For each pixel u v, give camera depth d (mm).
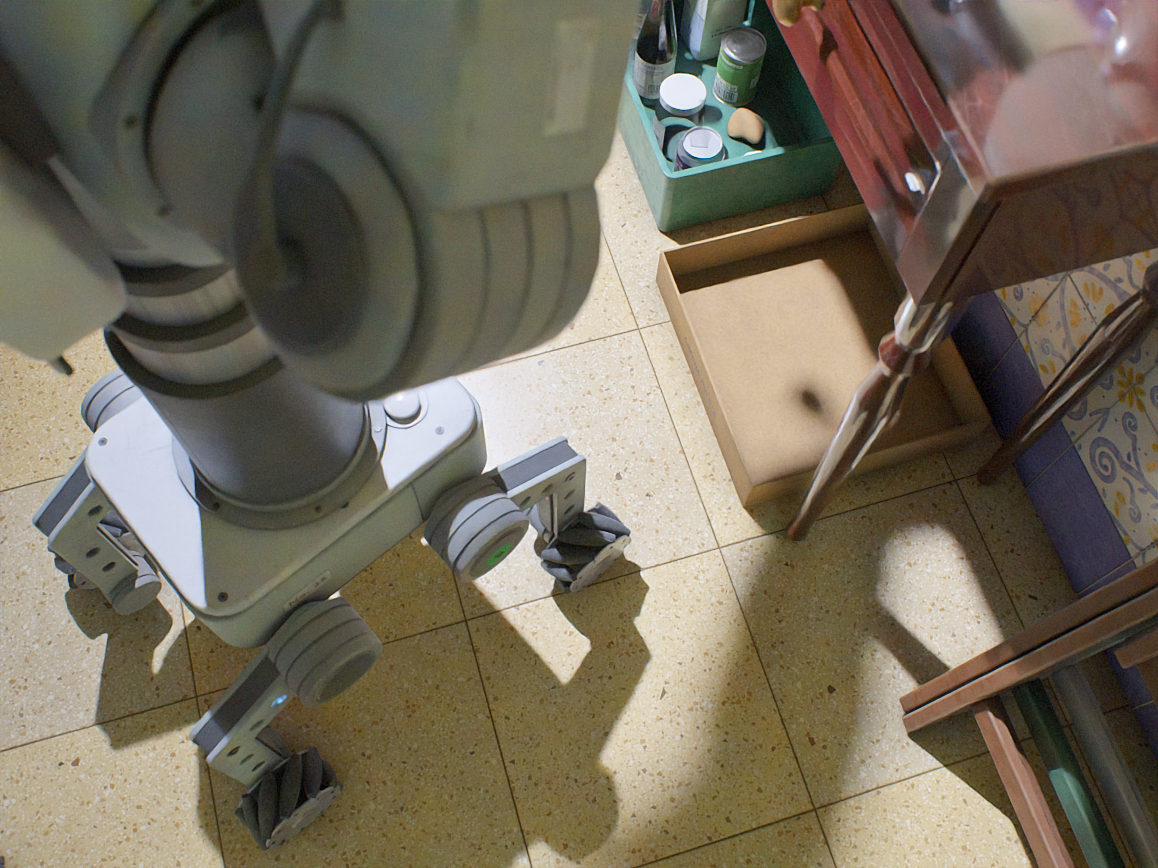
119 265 695
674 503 1444
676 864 1263
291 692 1069
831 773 1309
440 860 1259
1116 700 1352
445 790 1291
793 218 1543
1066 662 1130
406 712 1326
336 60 334
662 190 1536
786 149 1510
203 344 744
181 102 364
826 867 1266
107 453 1022
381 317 342
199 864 1251
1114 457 1252
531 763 1306
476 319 356
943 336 919
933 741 1327
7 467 1443
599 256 396
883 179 825
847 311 1564
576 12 332
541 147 345
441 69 310
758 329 1548
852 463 1173
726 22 1682
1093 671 1366
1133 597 962
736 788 1299
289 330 362
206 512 1001
